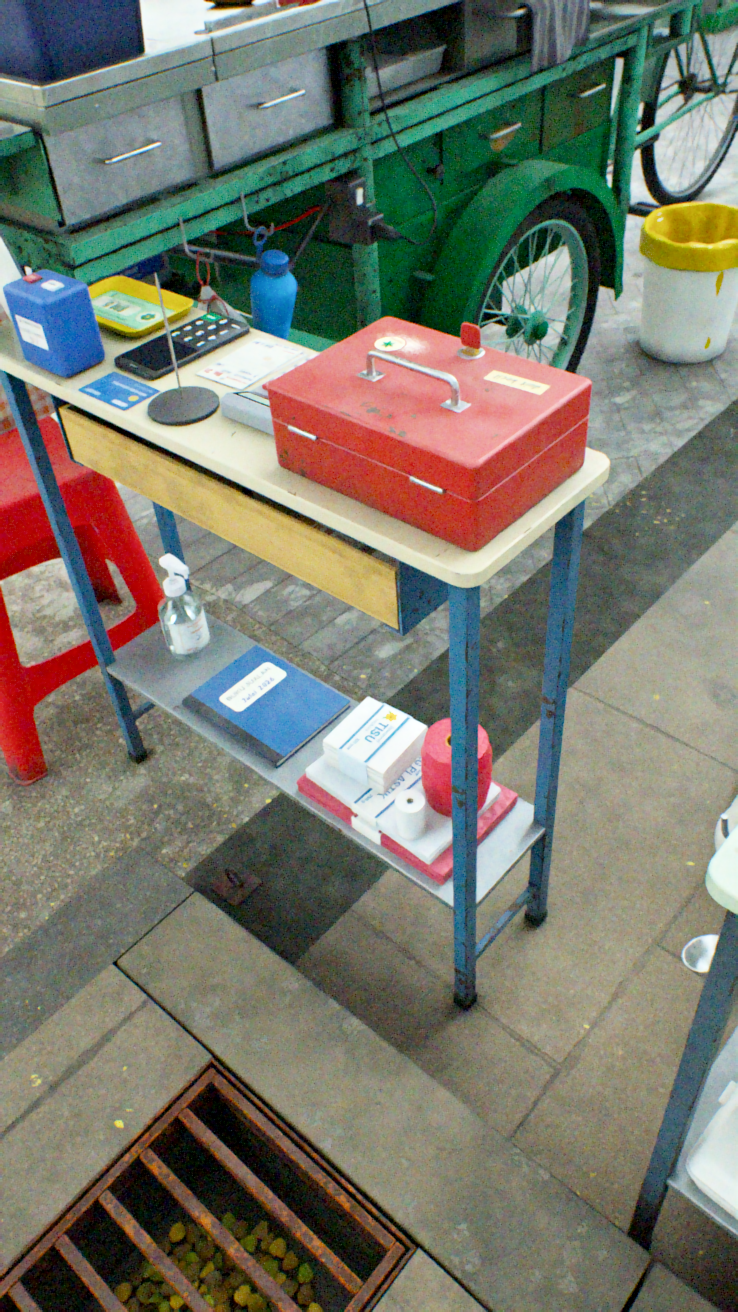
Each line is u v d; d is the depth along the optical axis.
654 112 3.167
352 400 0.908
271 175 1.650
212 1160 1.266
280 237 2.095
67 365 1.159
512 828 1.344
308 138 1.849
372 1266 1.120
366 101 1.742
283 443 0.974
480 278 2.042
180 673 1.613
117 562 1.699
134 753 1.780
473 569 0.860
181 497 1.184
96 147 1.445
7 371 1.233
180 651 1.618
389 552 0.908
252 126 1.633
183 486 1.166
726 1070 1.090
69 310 1.132
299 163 1.684
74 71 1.356
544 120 2.217
